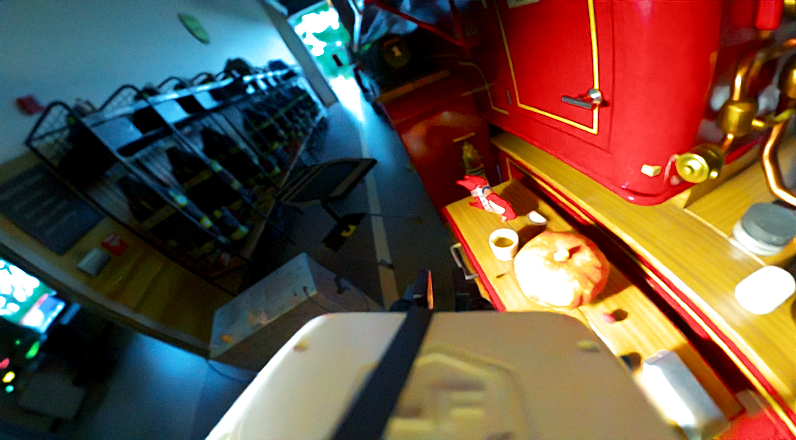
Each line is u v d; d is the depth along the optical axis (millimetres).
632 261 416
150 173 1650
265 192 2770
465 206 750
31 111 812
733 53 161
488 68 584
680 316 314
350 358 59
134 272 1253
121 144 1087
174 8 2526
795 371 119
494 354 55
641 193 332
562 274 377
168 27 2335
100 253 1064
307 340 69
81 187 1091
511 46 439
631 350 303
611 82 273
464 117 823
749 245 248
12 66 697
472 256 612
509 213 591
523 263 438
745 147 275
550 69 376
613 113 299
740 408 159
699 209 351
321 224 2538
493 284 515
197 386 1404
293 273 787
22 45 742
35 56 840
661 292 353
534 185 738
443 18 637
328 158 4218
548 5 287
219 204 2027
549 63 369
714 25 142
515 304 459
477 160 851
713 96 199
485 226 655
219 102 2266
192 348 1394
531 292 402
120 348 2174
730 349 213
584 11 241
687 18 150
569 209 594
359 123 5379
